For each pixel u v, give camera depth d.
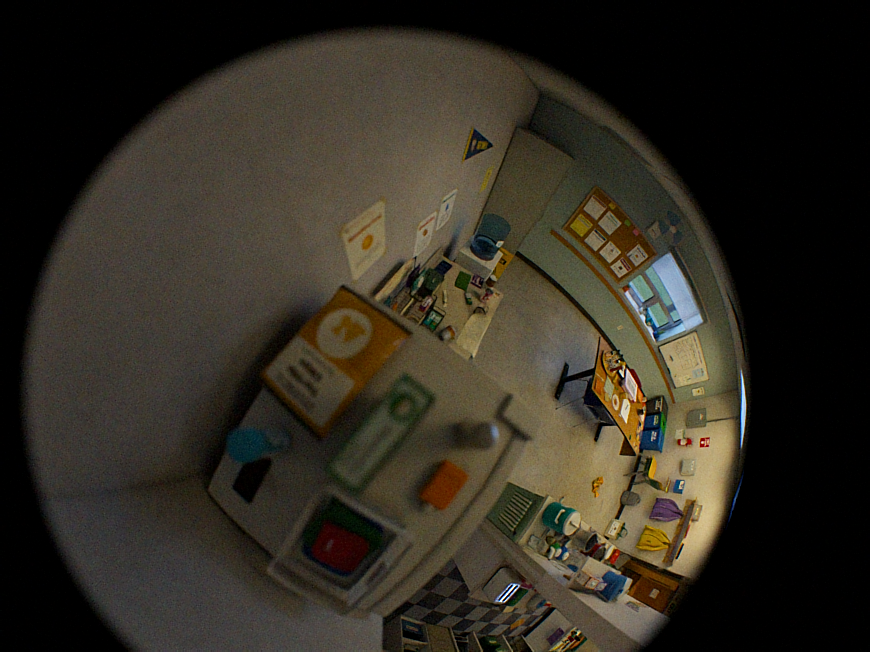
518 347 2.258
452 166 0.600
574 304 2.373
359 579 0.396
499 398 0.486
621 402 1.394
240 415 0.615
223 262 0.273
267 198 0.246
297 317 0.607
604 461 1.983
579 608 0.302
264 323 0.493
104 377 0.130
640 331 1.503
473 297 1.381
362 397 0.490
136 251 0.102
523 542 1.093
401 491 0.456
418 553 0.428
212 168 0.114
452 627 1.644
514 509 1.332
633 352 1.857
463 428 0.428
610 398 1.399
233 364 0.469
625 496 1.724
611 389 1.414
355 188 0.393
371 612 0.431
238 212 0.222
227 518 0.462
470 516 0.443
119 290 0.107
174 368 0.294
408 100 0.173
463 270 1.422
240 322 0.413
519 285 2.408
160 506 0.280
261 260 0.352
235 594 0.247
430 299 1.202
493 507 1.681
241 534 0.449
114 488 0.166
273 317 0.510
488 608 1.688
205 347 0.353
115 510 0.136
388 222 0.639
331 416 0.441
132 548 0.118
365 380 0.460
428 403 0.281
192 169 0.088
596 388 1.406
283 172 0.221
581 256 1.635
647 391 1.919
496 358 2.237
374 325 0.459
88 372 0.091
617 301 1.618
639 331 1.522
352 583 0.406
